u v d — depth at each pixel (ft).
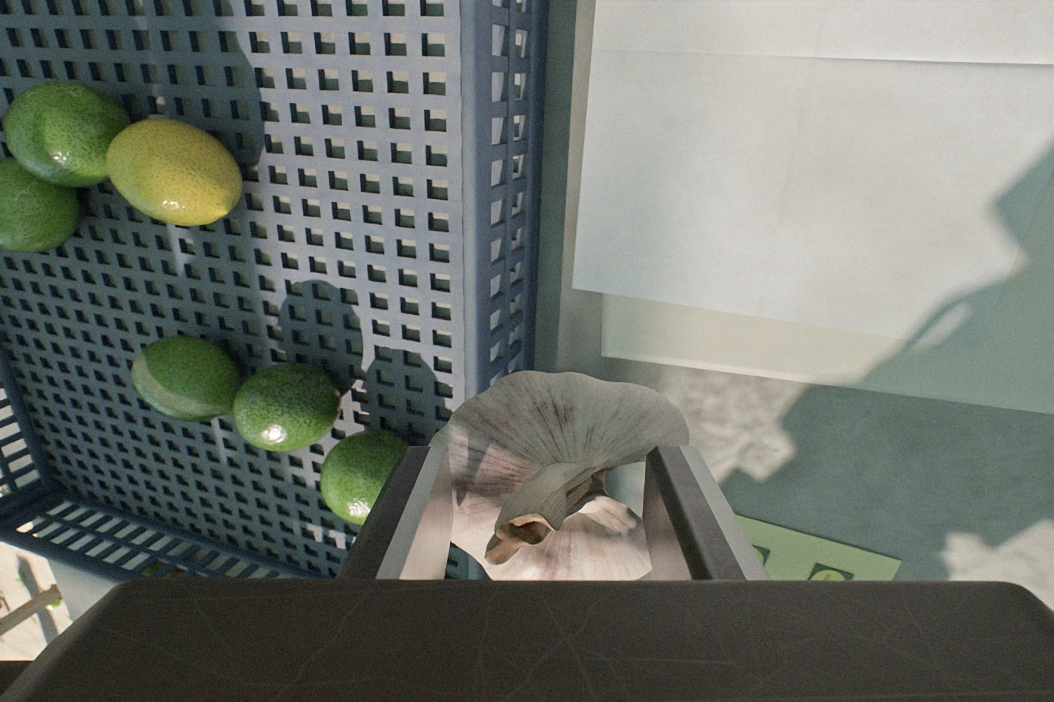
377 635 0.221
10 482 1.930
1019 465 0.997
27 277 1.646
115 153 1.126
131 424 1.758
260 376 1.302
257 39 1.148
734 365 1.092
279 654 0.214
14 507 1.955
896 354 0.991
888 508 1.103
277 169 1.252
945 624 0.221
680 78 0.932
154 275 1.477
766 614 0.227
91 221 1.475
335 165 1.183
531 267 1.123
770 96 0.902
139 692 0.201
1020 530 1.039
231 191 1.186
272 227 1.296
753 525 1.209
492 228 0.954
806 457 1.117
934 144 0.858
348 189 1.195
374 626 0.225
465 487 0.481
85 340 1.680
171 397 1.356
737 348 1.077
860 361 1.015
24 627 9.672
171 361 1.356
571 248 1.107
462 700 0.197
